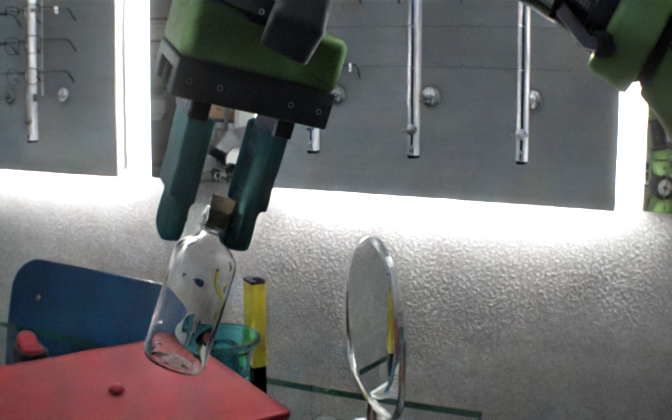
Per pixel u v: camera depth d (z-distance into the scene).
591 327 1.616
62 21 1.955
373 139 1.660
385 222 1.773
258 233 1.910
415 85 1.460
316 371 1.902
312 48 0.337
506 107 1.536
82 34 1.933
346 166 1.694
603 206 1.486
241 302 1.959
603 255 1.585
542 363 1.672
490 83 1.542
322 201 1.828
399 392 0.722
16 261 2.271
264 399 0.679
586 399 1.641
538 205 1.539
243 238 0.455
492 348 1.714
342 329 1.857
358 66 1.554
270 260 1.908
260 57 0.406
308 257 1.865
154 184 2.014
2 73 1.946
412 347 1.791
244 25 0.395
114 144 1.939
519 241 1.655
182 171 0.423
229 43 0.396
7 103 2.065
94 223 2.118
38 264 1.273
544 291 1.648
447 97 1.582
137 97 1.997
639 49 0.330
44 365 0.742
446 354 1.760
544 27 1.395
